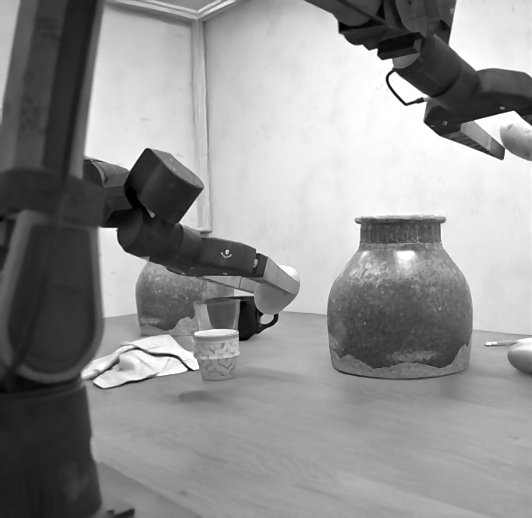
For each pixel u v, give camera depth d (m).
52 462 0.322
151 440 0.611
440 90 0.629
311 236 1.591
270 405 0.736
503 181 1.191
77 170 0.322
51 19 0.294
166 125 1.736
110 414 0.706
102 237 1.642
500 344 1.090
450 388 0.800
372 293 0.844
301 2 1.472
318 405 0.732
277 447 0.586
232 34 1.672
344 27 0.557
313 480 0.503
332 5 0.507
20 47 0.303
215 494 0.477
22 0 0.307
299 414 0.696
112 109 1.602
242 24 1.635
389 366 0.854
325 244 1.559
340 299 0.881
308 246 1.604
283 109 1.580
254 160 1.691
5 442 0.307
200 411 0.715
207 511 0.446
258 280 0.771
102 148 1.599
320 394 0.784
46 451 0.319
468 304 0.885
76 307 0.312
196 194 0.654
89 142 1.570
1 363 0.306
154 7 1.606
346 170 1.465
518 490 0.471
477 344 1.122
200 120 1.786
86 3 0.306
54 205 0.293
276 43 1.555
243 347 1.141
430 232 0.875
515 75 0.626
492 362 0.959
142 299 1.301
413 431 0.626
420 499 0.461
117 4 1.540
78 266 0.310
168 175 0.628
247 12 1.612
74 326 0.313
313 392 0.795
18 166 0.299
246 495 0.475
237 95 1.700
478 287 1.275
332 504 0.456
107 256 1.659
